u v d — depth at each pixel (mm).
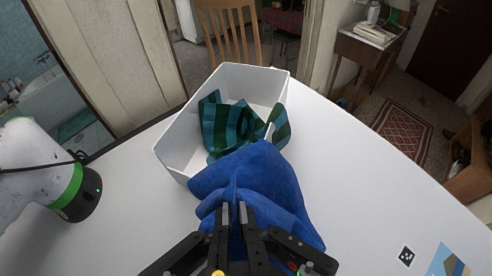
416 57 1802
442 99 1649
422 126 1395
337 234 291
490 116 996
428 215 273
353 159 392
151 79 505
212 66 1381
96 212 339
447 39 1352
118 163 429
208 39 1179
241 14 952
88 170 371
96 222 323
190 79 2109
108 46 371
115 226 320
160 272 89
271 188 274
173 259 101
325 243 283
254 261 96
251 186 239
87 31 316
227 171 258
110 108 454
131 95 490
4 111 1257
